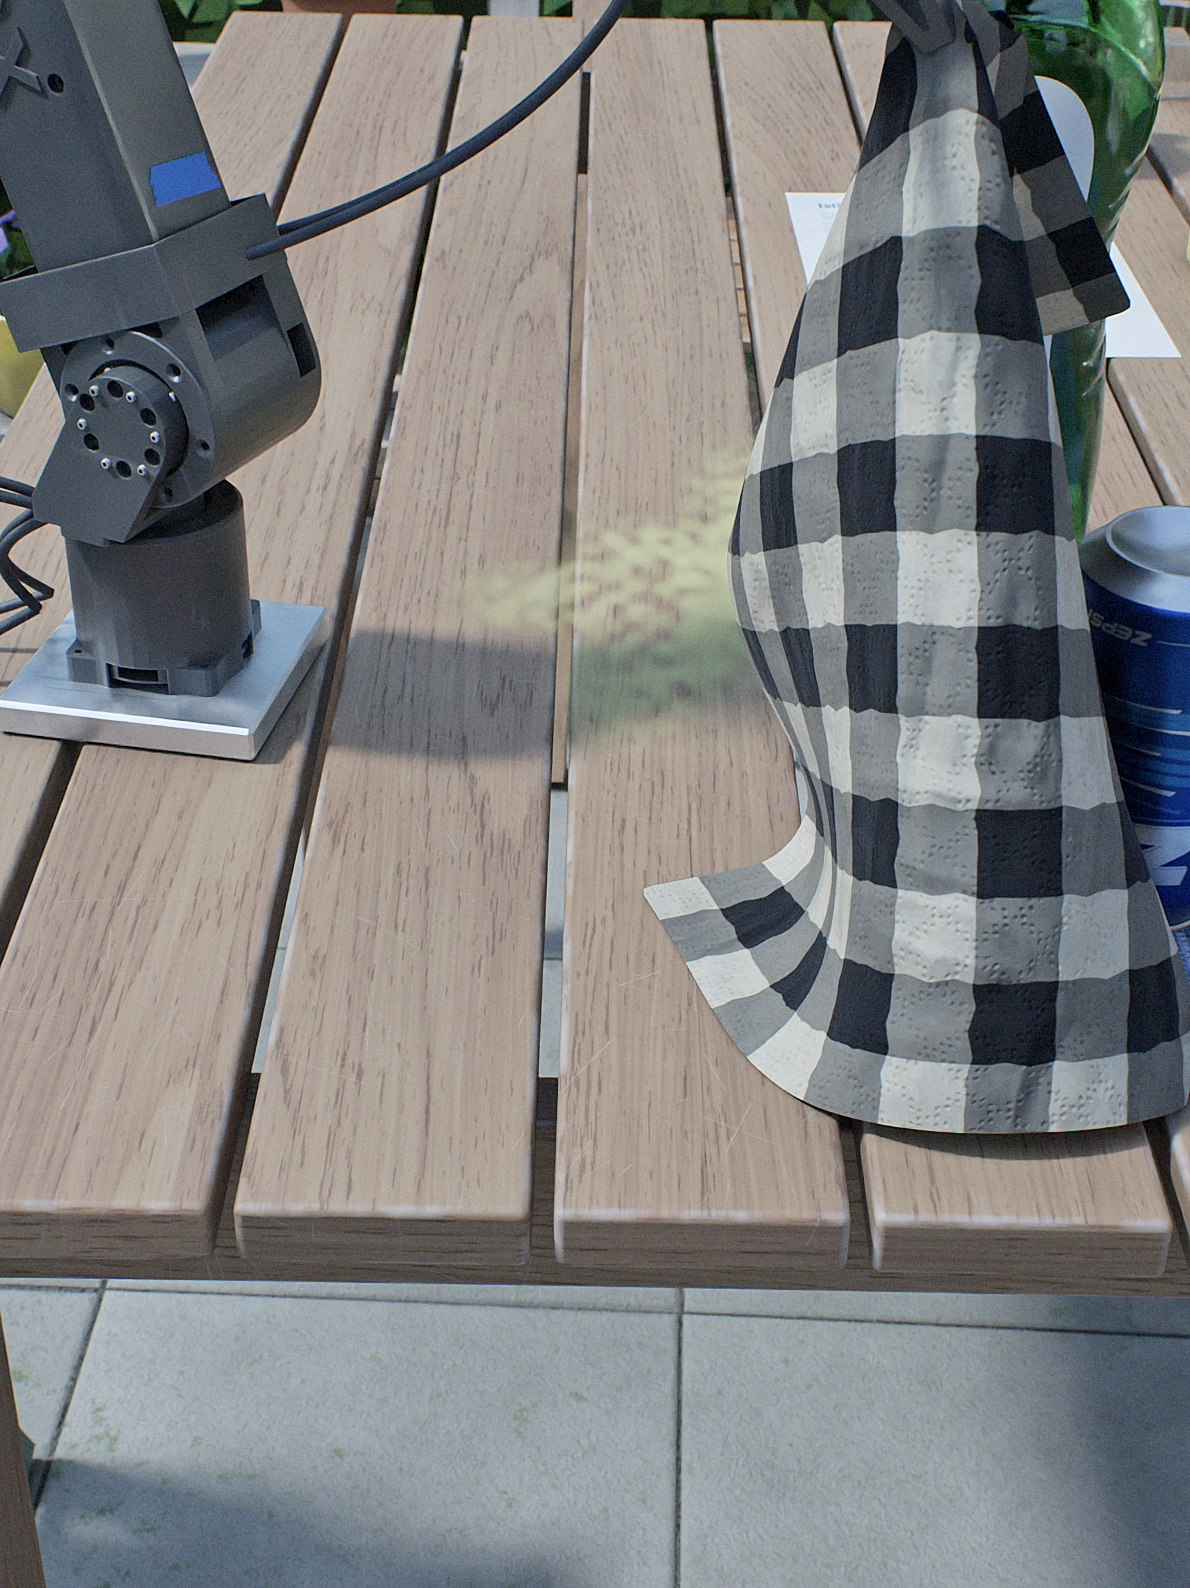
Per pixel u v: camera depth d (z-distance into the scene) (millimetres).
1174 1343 1571
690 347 1100
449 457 991
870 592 603
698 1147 620
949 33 558
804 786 2156
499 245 1216
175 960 687
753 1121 629
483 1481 1462
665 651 848
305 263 1189
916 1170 614
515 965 687
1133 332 1122
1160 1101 624
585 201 2082
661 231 1238
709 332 1116
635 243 1221
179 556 767
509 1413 1509
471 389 1054
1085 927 602
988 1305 1598
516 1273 690
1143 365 1087
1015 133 610
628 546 920
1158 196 1295
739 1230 600
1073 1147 622
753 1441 1492
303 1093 637
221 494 795
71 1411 1507
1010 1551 1423
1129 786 669
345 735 797
